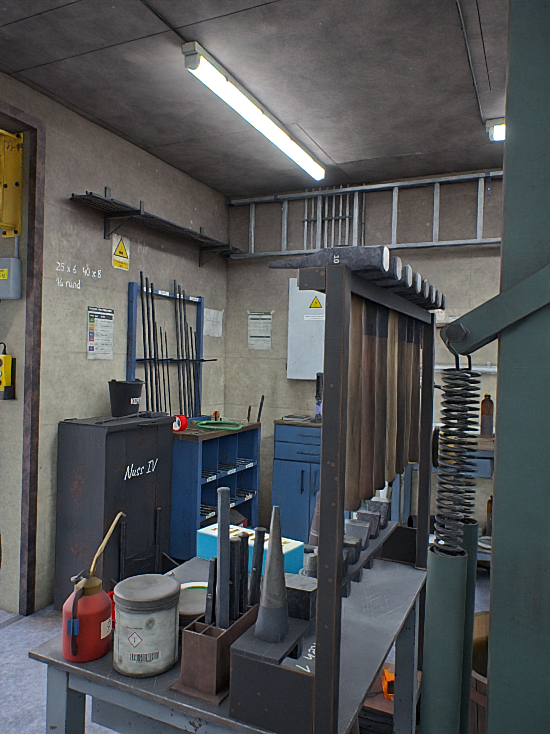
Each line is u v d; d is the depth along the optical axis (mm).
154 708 811
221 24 2147
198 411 4074
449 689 752
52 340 2874
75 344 3019
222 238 4395
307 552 1367
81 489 2781
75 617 846
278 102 2786
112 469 2767
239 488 3951
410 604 1099
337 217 4051
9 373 2793
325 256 745
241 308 4425
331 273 680
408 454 1241
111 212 3173
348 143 3289
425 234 3819
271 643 749
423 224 3825
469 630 910
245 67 2460
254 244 4377
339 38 2219
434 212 3696
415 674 1278
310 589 821
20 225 2793
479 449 3248
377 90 2635
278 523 769
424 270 3821
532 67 768
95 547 2741
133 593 844
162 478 3145
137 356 3494
